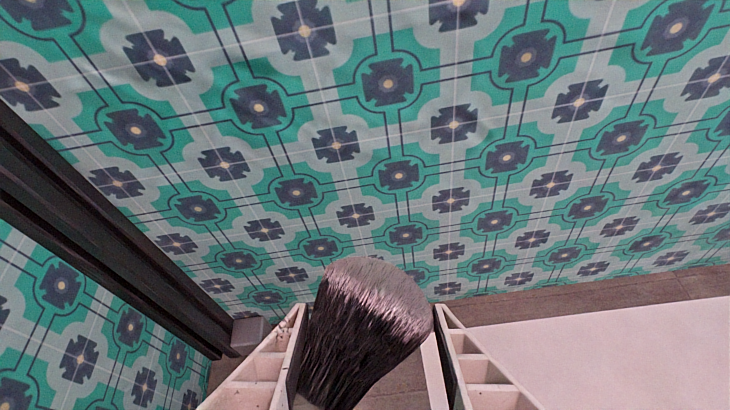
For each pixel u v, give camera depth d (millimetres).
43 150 194
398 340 145
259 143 208
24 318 202
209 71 174
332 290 153
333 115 197
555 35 173
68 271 233
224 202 243
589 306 352
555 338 339
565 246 313
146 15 154
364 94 189
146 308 283
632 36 176
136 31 159
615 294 355
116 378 257
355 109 195
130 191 230
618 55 183
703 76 195
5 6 149
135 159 211
